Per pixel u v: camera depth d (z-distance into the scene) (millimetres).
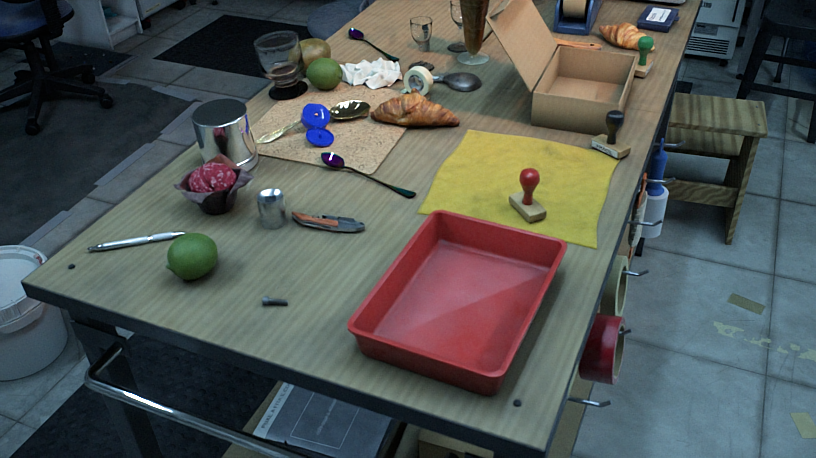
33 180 2949
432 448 1514
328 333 953
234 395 2042
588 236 1093
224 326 969
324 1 4423
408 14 1807
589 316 963
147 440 1301
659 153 1490
